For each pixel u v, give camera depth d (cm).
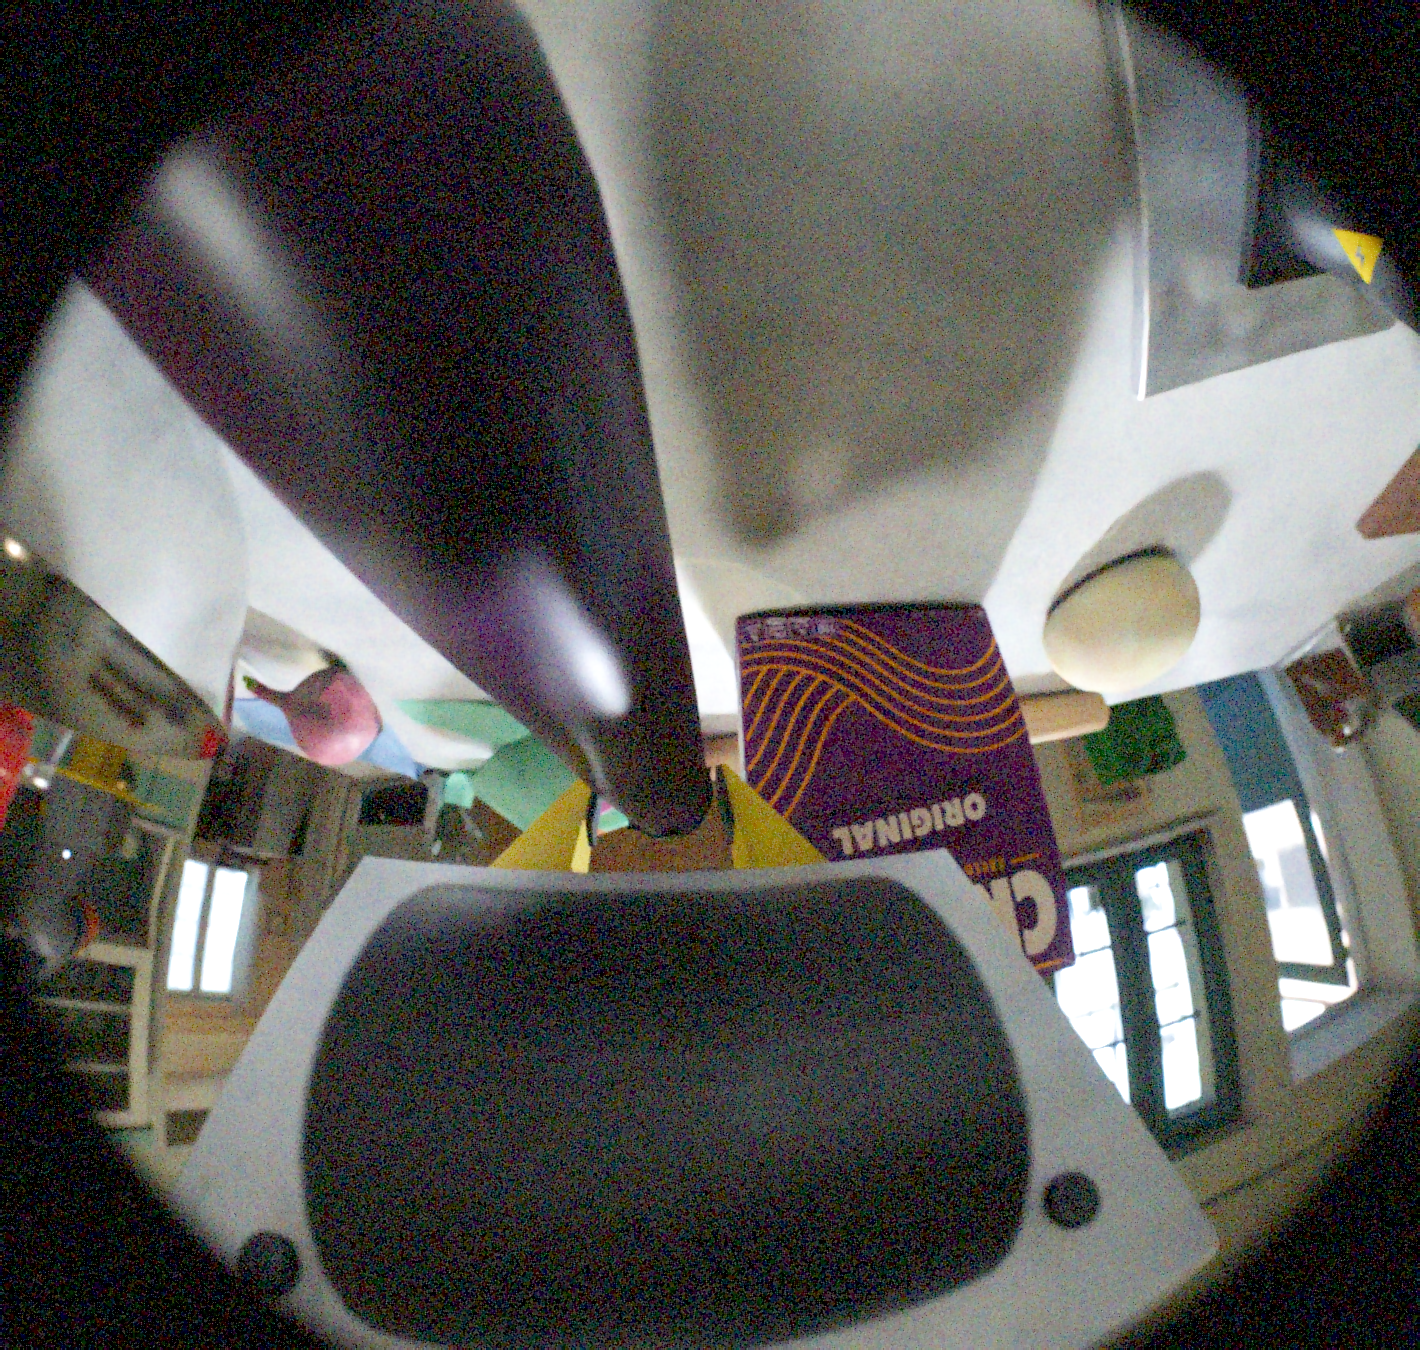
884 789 21.3
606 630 5.8
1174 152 5.0
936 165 7.7
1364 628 26.7
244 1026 283.7
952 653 24.3
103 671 10.8
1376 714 23.7
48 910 31.4
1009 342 12.3
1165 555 22.0
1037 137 6.4
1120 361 12.1
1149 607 20.5
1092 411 14.3
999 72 5.1
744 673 24.4
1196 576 23.7
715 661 30.9
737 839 12.0
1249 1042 85.4
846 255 10.3
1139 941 124.0
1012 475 17.7
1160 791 139.7
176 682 13.0
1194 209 6.2
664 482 17.8
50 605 8.4
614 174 7.9
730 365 13.5
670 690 8.3
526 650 5.4
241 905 331.2
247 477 13.3
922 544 21.8
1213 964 108.5
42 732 48.7
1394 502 12.8
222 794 232.4
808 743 22.3
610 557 5.1
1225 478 16.1
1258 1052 81.0
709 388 14.3
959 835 20.4
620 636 6.1
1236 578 23.6
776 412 15.3
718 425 15.7
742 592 24.5
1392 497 12.8
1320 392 10.2
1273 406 11.8
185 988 245.3
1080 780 152.4
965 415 15.2
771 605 25.7
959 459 17.1
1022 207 8.3
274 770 206.6
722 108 6.7
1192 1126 82.0
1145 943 122.8
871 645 24.4
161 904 92.5
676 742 9.8
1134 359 11.7
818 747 22.2
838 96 6.3
